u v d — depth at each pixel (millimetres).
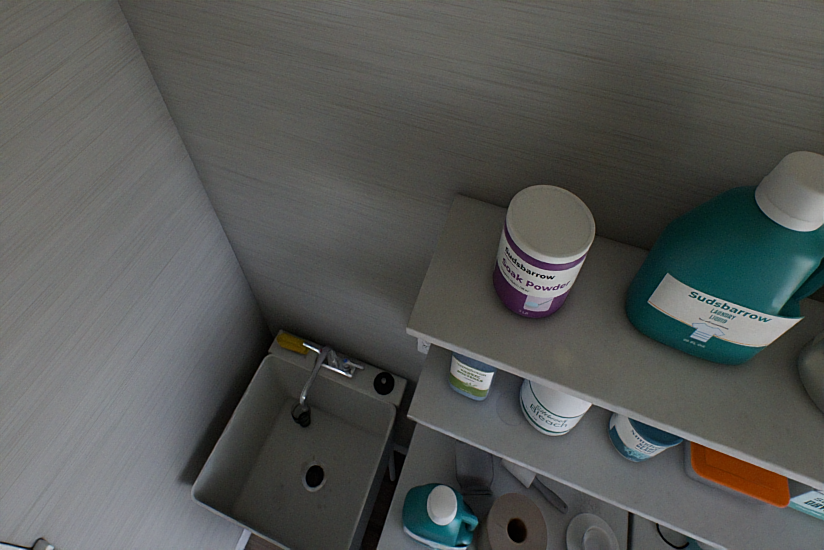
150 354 1186
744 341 620
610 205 770
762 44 530
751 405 645
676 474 934
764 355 689
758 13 510
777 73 544
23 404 882
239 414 1576
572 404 841
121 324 1067
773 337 604
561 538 1242
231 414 1674
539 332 709
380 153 886
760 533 874
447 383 1042
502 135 752
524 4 596
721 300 583
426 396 1024
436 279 765
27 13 723
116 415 1124
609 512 1279
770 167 626
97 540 1169
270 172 1063
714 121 610
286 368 1708
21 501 930
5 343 819
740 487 855
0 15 690
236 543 2003
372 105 809
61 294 901
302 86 839
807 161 490
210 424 1552
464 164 826
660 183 705
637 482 924
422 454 1365
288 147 976
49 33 762
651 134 656
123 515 1241
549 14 593
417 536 1130
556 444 966
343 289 1335
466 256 793
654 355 688
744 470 871
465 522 1066
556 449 960
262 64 838
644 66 594
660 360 683
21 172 774
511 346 695
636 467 941
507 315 726
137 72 941
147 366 1186
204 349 1410
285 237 1248
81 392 1006
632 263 787
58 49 782
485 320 721
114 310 1037
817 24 498
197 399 1441
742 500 907
